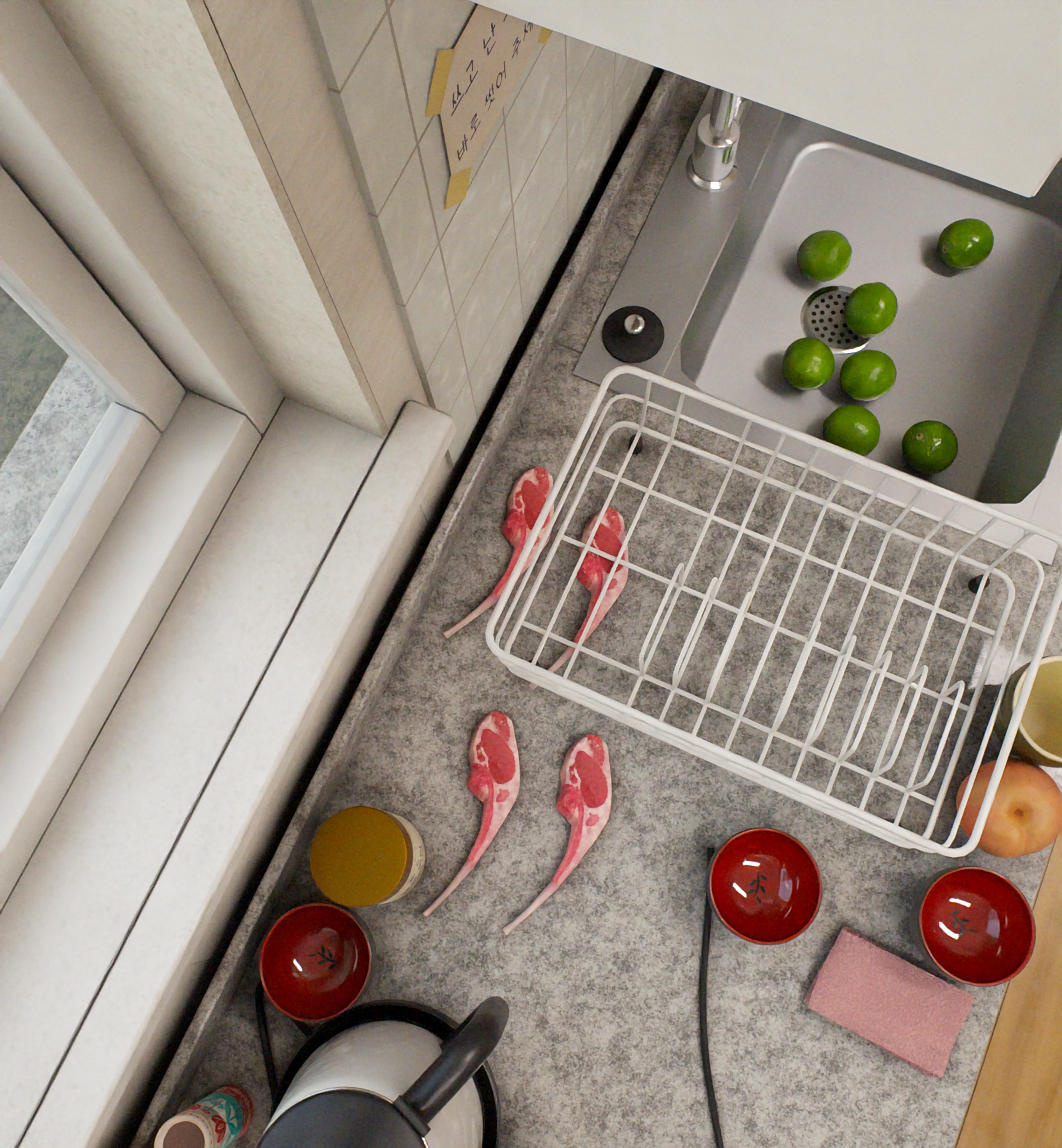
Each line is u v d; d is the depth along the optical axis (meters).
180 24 0.402
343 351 0.649
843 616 0.978
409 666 0.980
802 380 1.185
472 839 0.937
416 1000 0.904
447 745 0.960
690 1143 0.869
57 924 0.699
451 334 0.812
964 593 0.980
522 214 0.860
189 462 0.738
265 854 0.930
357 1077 0.714
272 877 0.886
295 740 0.734
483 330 0.888
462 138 0.668
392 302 0.690
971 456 1.200
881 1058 0.880
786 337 1.246
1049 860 1.734
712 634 0.978
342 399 0.737
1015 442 1.135
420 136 0.611
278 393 0.779
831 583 0.962
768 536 1.000
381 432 0.771
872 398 1.192
